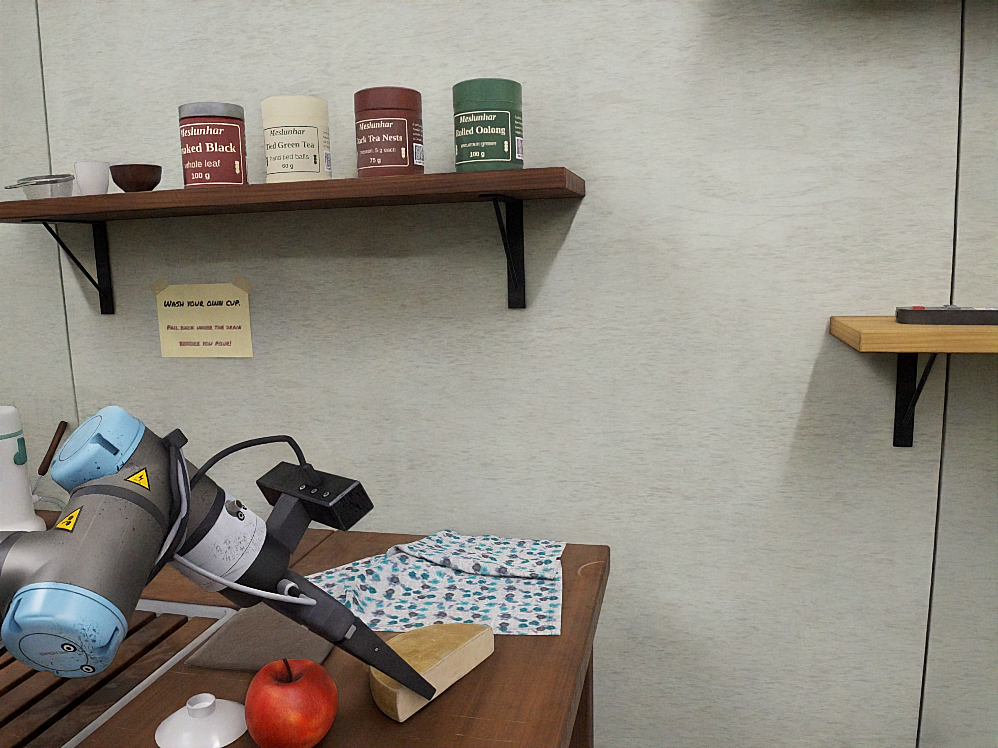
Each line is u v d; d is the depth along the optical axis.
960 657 0.955
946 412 0.915
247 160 1.058
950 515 0.931
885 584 0.962
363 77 1.004
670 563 1.019
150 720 0.638
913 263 0.895
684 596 1.022
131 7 1.060
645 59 0.924
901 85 0.867
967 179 0.868
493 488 1.057
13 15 1.104
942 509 0.932
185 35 1.049
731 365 0.961
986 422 0.905
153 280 1.121
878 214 0.895
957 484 0.924
